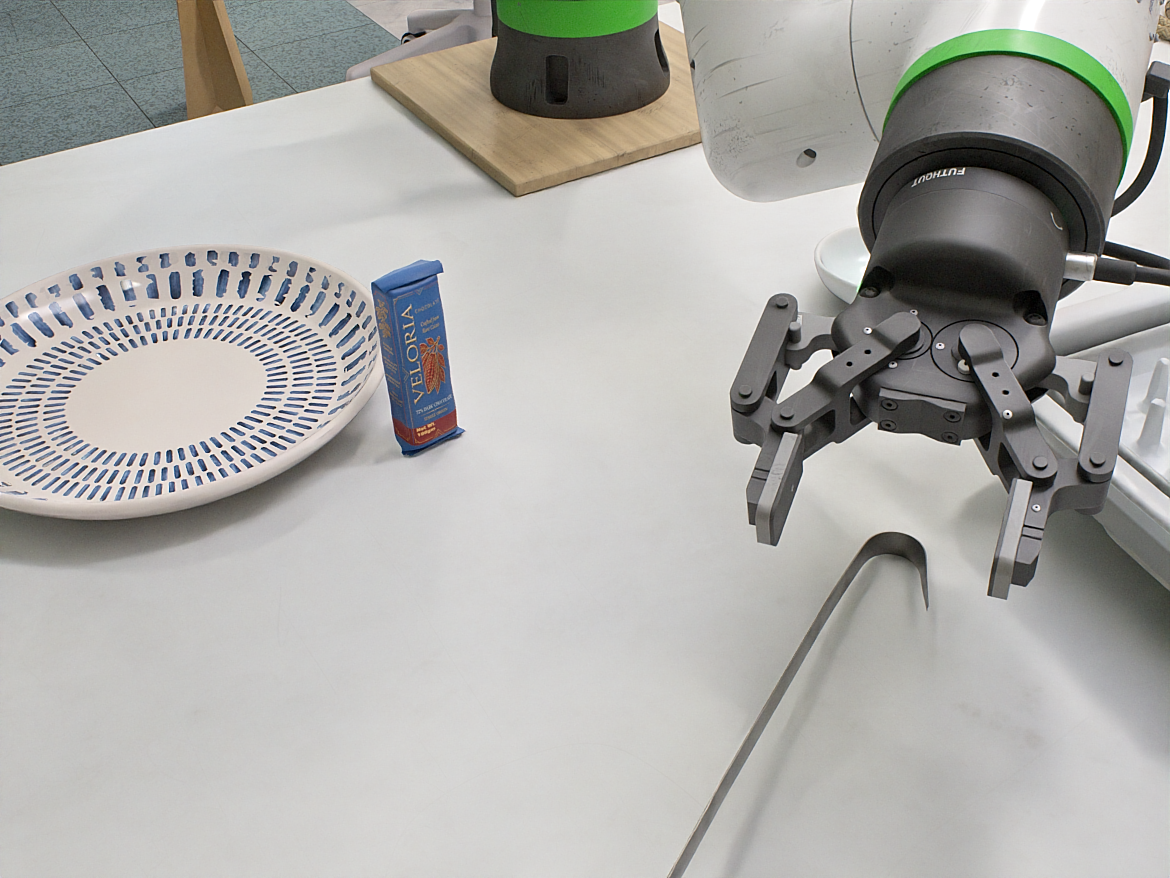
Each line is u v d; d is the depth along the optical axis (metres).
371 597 0.681
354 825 0.570
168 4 3.569
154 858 0.560
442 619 0.666
